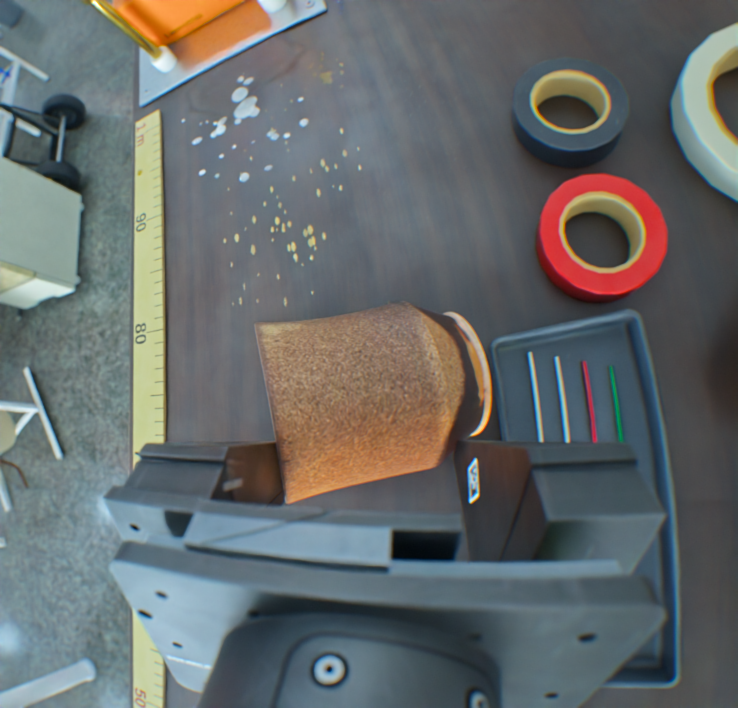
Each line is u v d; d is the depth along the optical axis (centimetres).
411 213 21.6
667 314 12.1
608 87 12.9
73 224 180.2
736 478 9.1
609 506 5.2
